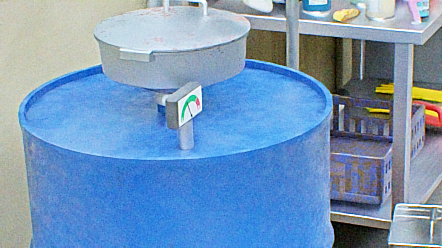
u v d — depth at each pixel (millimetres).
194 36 2313
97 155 2221
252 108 2460
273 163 2266
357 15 3377
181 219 2247
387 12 3329
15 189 2813
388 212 3564
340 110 4268
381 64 4775
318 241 2443
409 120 3397
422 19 3327
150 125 2390
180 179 2215
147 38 2311
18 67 2754
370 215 3549
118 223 2268
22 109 2446
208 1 3479
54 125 2404
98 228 2290
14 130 2776
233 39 2318
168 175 2211
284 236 2341
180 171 2209
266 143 2292
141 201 2238
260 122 2390
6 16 2684
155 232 2258
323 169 2409
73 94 2562
